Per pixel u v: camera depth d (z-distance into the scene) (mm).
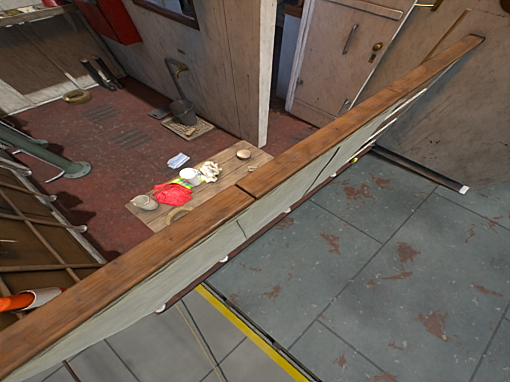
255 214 860
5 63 1975
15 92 2143
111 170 1931
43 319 421
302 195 1574
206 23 1189
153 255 492
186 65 1677
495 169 1673
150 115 2297
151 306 970
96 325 599
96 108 2364
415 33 1308
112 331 820
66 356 640
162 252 496
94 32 2174
